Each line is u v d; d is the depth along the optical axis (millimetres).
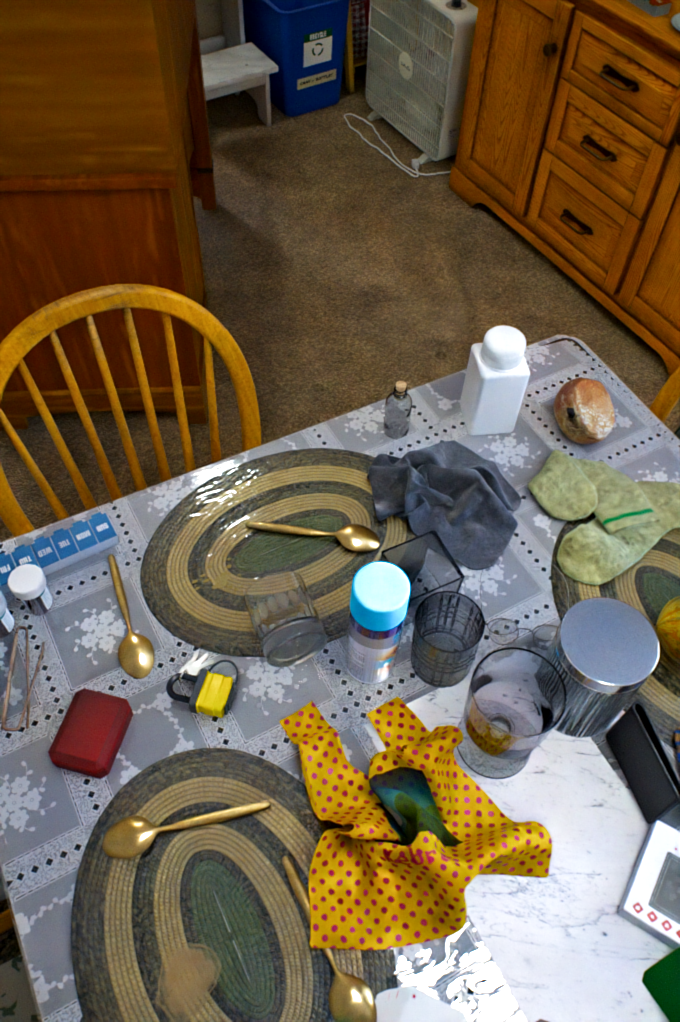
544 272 2686
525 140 2506
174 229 1769
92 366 2080
